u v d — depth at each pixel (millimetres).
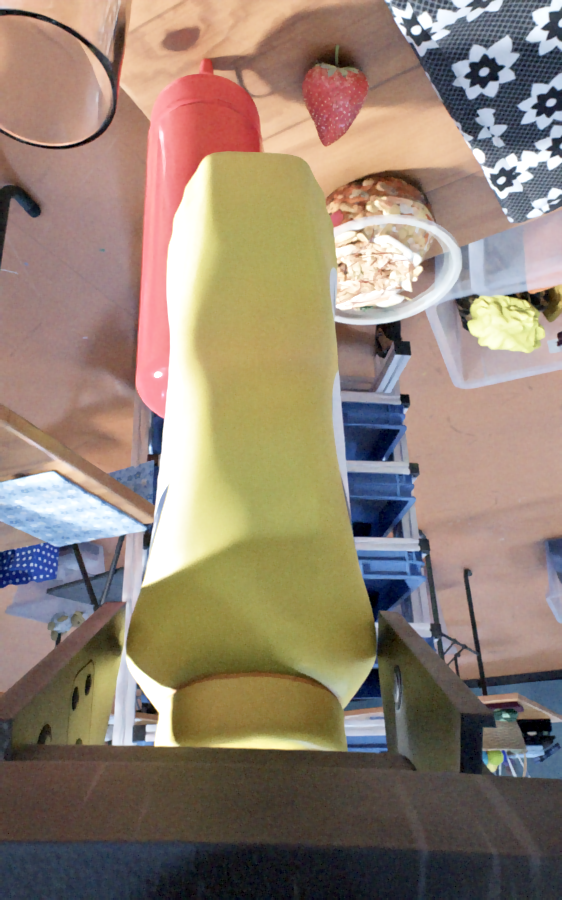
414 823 78
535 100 491
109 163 1560
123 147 1526
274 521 157
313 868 73
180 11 477
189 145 428
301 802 81
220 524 156
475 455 2842
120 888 72
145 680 170
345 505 168
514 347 1678
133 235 1742
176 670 162
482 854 73
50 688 115
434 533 3580
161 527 163
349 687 170
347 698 173
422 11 423
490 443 2758
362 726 1506
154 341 378
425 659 135
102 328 2050
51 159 1548
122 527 1223
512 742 3227
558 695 6638
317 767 90
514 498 3230
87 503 1131
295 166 230
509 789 87
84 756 101
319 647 161
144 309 397
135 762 90
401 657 150
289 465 160
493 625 5235
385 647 168
